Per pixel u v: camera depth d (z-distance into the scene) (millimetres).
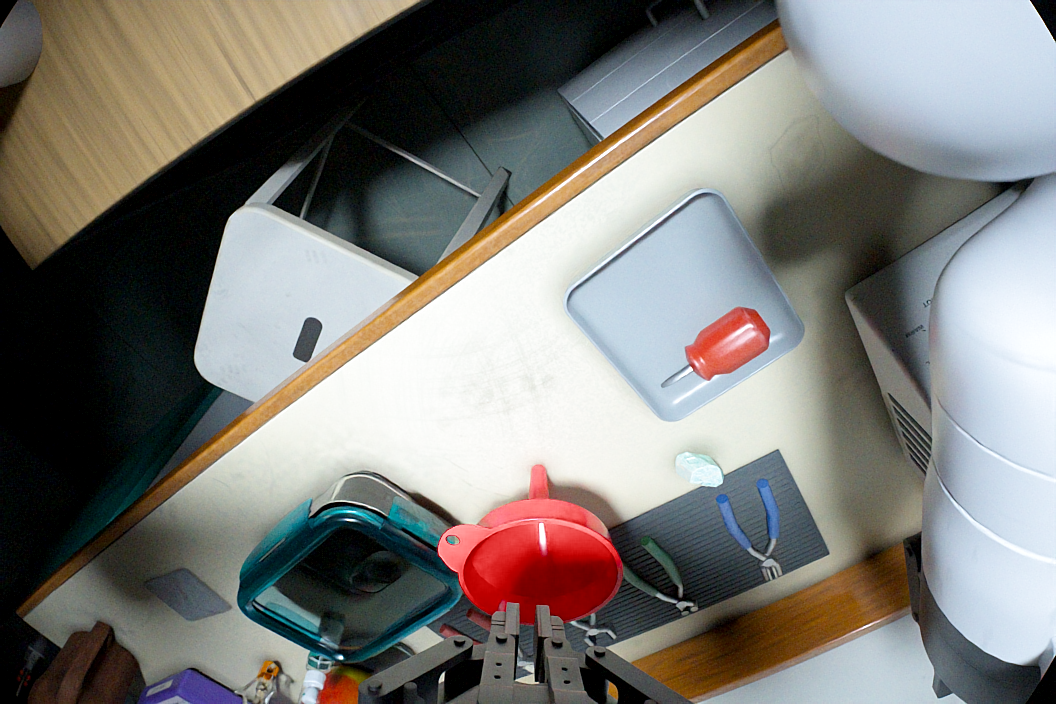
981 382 94
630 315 392
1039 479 90
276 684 670
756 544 521
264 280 624
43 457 1500
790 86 316
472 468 470
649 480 479
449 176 996
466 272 378
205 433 950
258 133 1003
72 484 1552
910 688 442
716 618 591
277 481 478
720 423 447
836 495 494
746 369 404
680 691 568
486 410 439
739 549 524
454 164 1184
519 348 409
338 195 1215
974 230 334
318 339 666
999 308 90
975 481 107
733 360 368
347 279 625
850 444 462
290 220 597
